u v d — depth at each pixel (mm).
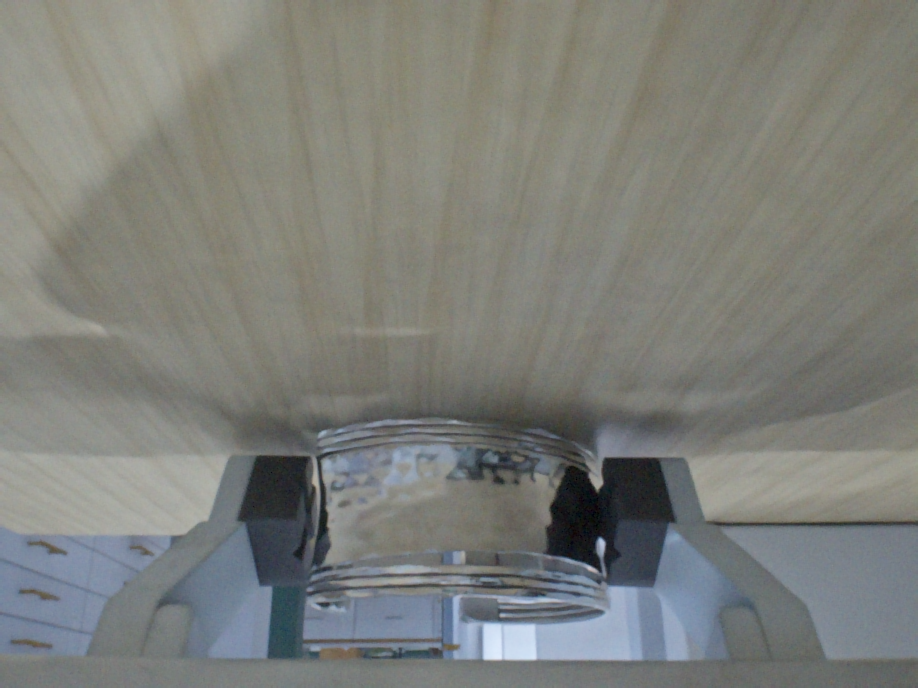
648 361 120
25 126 70
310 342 113
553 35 61
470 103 68
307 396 133
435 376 125
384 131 71
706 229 87
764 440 157
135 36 61
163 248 89
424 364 121
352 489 141
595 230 87
